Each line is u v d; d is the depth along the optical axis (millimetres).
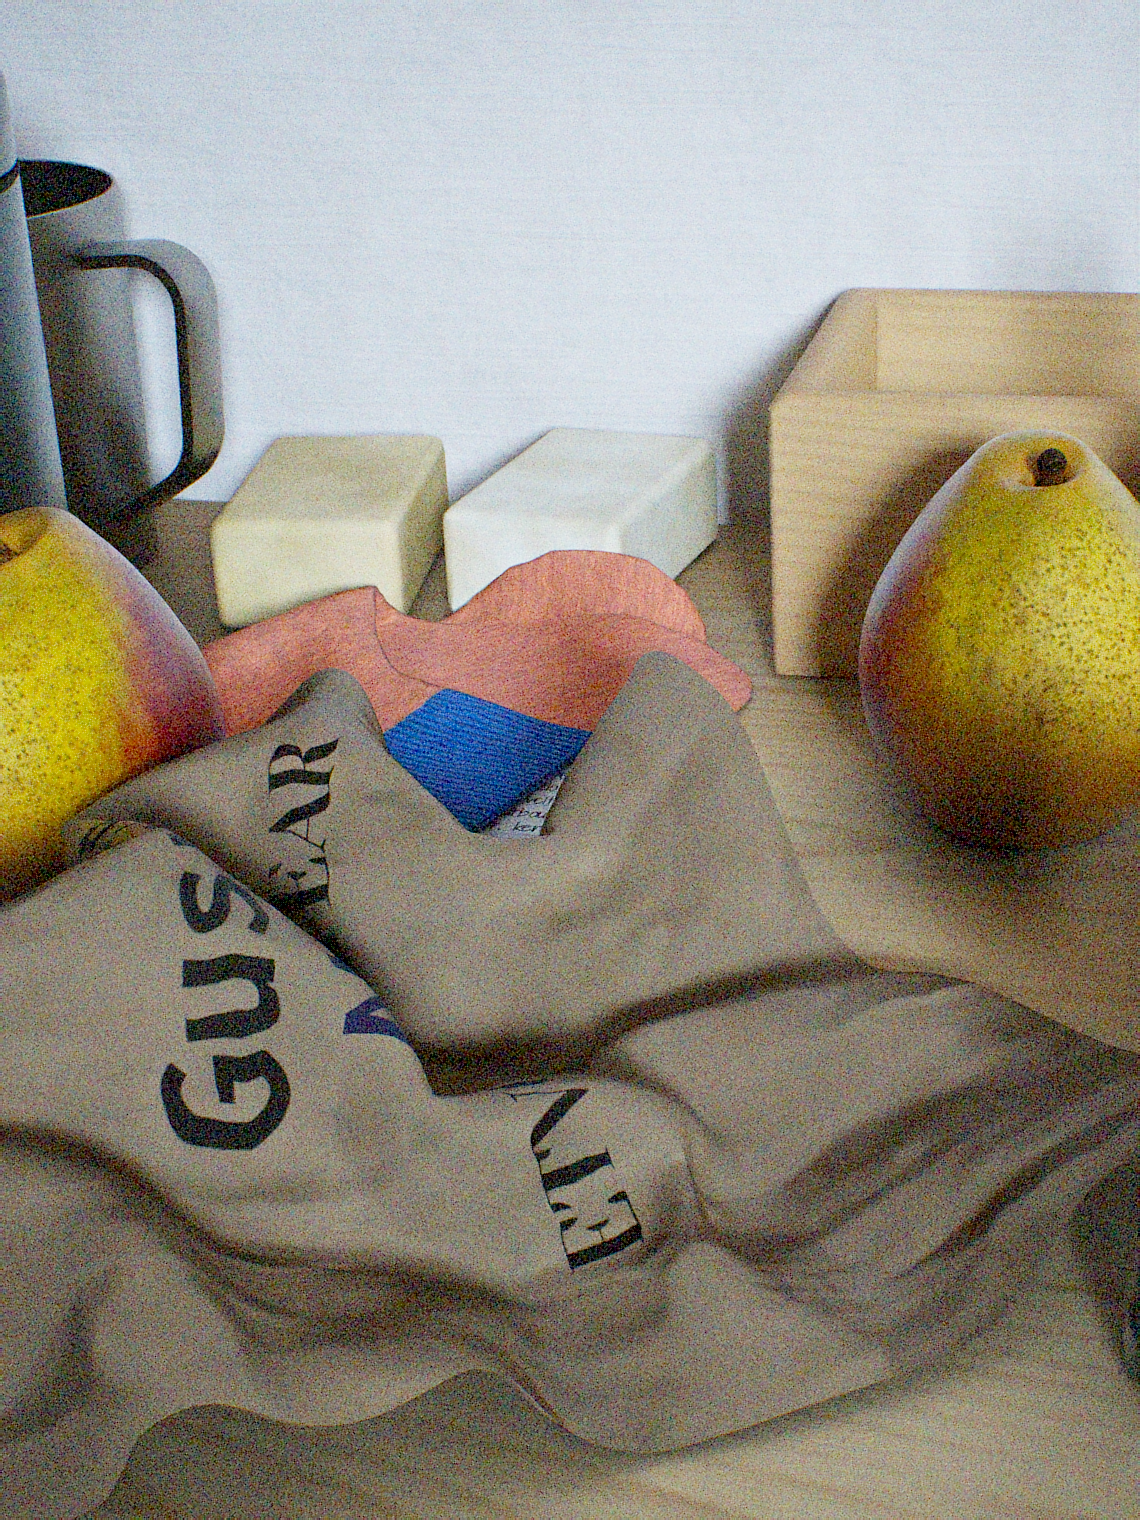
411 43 792
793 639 706
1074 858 609
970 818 603
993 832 605
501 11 782
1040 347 759
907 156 770
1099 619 578
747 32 766
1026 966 565
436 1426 436
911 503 683
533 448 790
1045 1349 448
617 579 731
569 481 762
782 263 791
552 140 794
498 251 812
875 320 765
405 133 804
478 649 725
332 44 798
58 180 808
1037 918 584
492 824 635
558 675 706
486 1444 432
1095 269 769
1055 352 758
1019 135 759
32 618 559
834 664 706
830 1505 415
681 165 787
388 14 790
